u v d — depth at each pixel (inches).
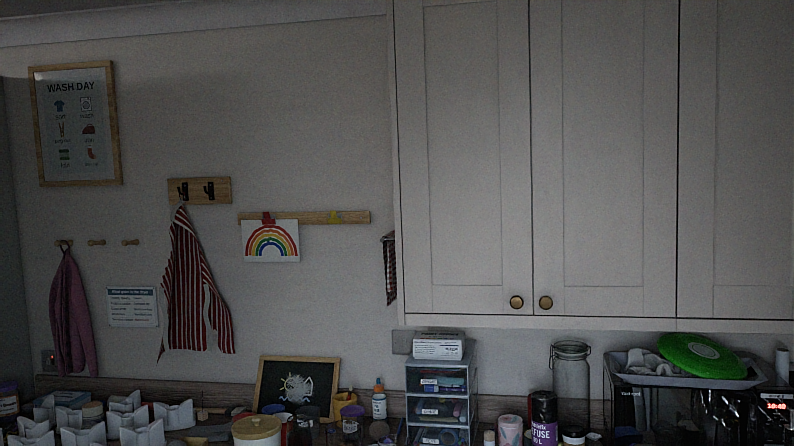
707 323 66.80
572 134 67.57
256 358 93.33
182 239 92.33
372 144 85.95
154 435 81.09
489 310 71.50
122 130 93.68
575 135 67.52
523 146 68.63
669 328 67.62
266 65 87.83
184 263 93.27
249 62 88.31
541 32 66.90
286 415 80.71
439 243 71.98
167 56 90.81
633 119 66.12
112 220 95.77
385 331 88.63
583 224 68.40
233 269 92.46
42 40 94.38
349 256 88.48
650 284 67.50
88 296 98.21
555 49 66.80
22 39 95.02
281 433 78.33
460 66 69.23
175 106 91.44
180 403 96.02
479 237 70.94
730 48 63.46
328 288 89.68
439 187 71.24
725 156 64.69
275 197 89.80
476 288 71.52
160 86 91.57
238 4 85.94
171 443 77.29
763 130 63.68
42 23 92.68
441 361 76.59
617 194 67.31
